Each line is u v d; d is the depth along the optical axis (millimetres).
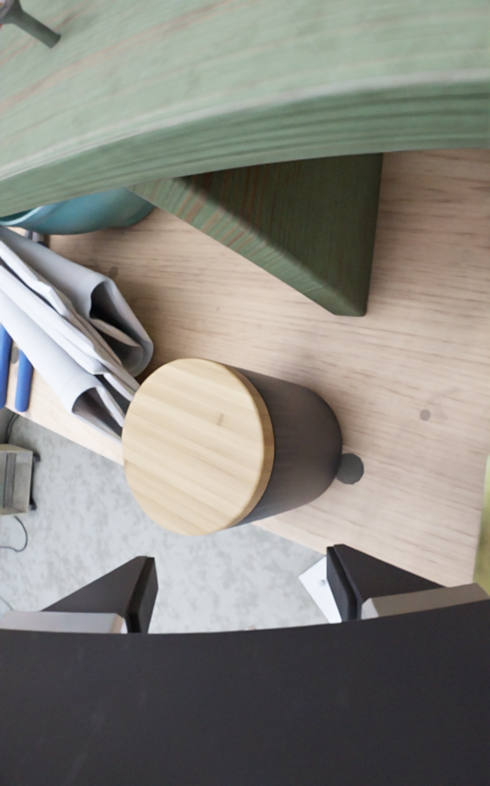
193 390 213
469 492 239
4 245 276
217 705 55
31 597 1843
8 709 52
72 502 1728
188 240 354
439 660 59
